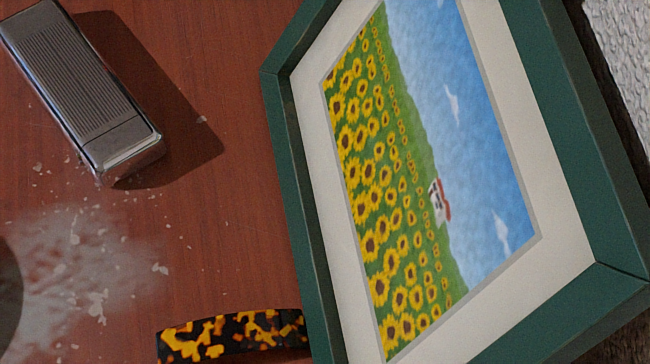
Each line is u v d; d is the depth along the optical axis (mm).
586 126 402
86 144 636
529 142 446
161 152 650
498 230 458
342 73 604
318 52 635
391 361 520
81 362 583
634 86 407
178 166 657
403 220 527
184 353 571
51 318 598
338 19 617
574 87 411
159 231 631
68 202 643
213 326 576
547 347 405
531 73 436
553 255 423
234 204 641
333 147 603
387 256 536
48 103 658
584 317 389
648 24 384
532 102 448
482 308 461
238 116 678
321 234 601
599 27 434
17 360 584
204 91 691
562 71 418
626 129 423
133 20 727
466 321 470
